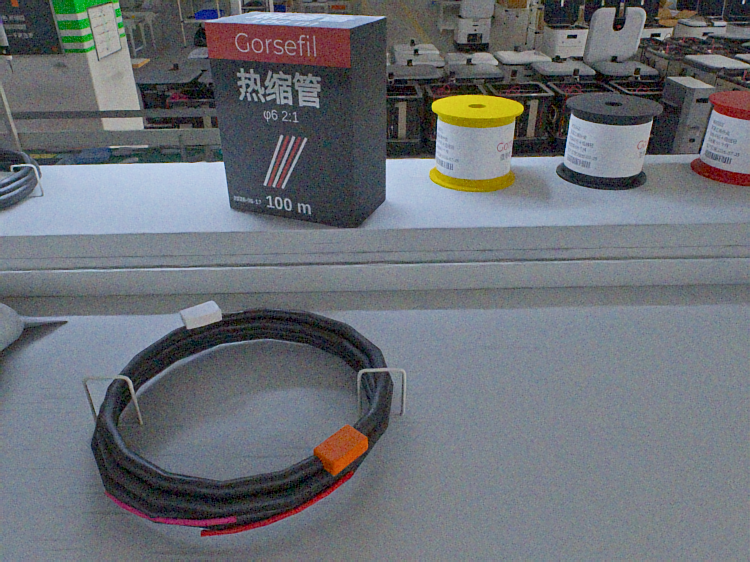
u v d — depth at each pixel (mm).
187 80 5741
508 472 345
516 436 369
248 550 303
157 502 299
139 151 3122
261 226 642
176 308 502
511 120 700
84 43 3698
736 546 301
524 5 13240
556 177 758
